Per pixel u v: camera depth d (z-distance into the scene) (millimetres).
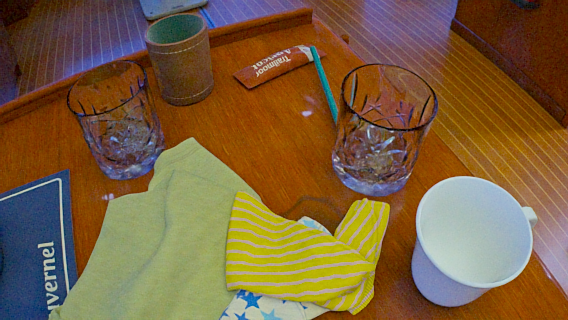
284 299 281
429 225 295
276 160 402
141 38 1940
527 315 281
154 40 434
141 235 315
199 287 302
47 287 298
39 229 339
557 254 1080
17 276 302
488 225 287
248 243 317
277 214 360
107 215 325
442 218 299
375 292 308
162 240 295
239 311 284
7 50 1566
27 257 317
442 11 2115
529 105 1567
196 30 447
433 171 389
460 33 1918
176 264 291
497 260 275
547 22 1370
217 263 318
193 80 435
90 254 329
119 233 318
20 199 363
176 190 324
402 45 1845
